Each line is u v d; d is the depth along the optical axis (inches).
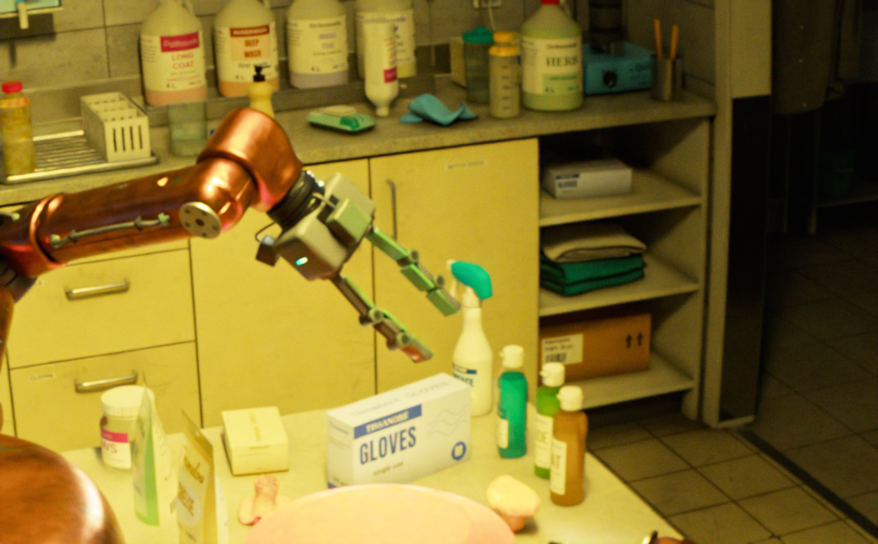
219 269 146.45
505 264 151.52
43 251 68.29
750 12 144.46
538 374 163.78
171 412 150.53
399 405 87.47
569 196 156.82
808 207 214.28
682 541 47.97
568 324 162.13
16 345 145.51
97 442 150.25
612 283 158.19
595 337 163.02
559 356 163.33
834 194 215.59
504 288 152.39
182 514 82.62
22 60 160.49
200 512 80.47
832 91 161.82
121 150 143.00
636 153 166.65
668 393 163.96
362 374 152.77
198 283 146.55
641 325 163.16
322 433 96.24
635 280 159.44
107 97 153.08
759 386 168.92
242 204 61.25
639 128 164.96
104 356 147.40
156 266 145.27
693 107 148.57
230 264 146.47
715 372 158.34
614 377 164.45
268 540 63.02
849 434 155.04
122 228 63.79
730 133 148.72
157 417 87.61
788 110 159.37
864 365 170.78
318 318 149.90
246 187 61.37
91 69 162.06
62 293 144.57
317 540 61.90
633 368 164.86
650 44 161.84
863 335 178.95
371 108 156.25
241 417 94.84
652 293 156.63
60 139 153.80
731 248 152.93
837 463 149.44
